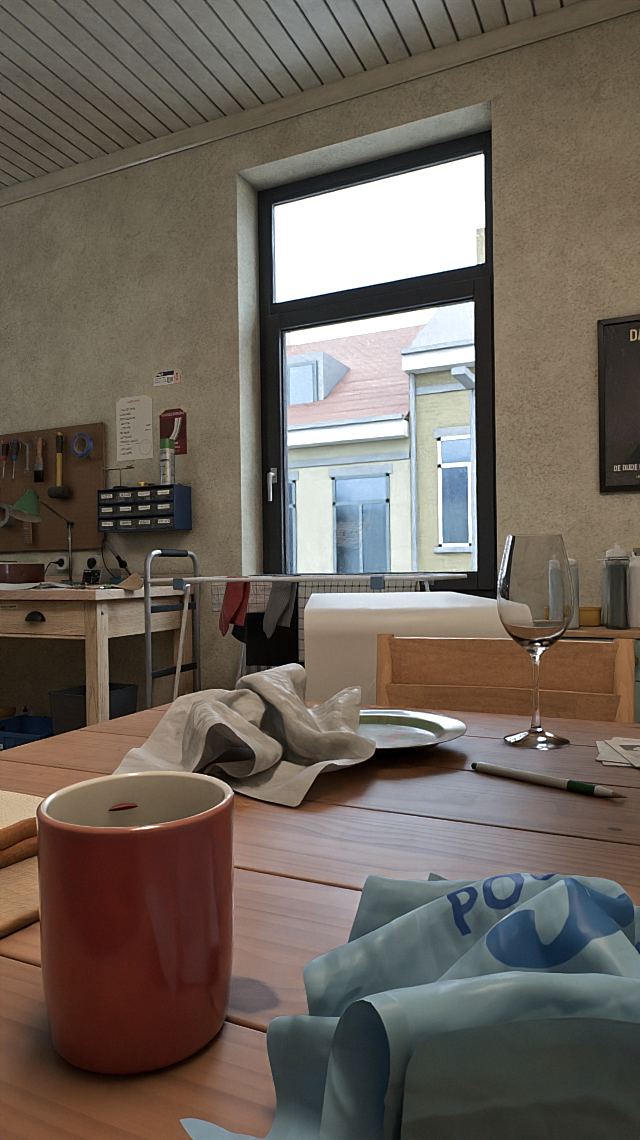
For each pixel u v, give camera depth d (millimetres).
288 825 555
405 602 1385
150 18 2597
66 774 704
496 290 2730
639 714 2214
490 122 2870
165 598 3145
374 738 797
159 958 278
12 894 424
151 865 277
